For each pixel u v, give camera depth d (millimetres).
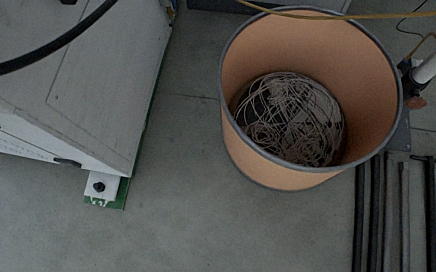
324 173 634
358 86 855
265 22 766
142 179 979
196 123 1039
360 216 881
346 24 736
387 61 684
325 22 769
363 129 836
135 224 930
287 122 930
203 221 927
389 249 842
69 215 945
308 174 645
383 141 604
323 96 983
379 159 938
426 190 912
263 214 927
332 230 900
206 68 1112
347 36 768
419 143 982
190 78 1100
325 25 780
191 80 1097
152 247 904
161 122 1045
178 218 932
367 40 721
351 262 864
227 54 721
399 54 1109
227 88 888
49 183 984
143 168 992
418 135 992
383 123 695
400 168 935
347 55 825
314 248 884
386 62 690
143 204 951
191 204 946
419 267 846
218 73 671
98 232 924
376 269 852
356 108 898
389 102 690
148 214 940
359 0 1208
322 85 979
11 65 221
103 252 902
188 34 1169
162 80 1102
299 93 973
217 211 936
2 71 214
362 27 705
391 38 1136
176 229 921
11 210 955
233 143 775
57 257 899
